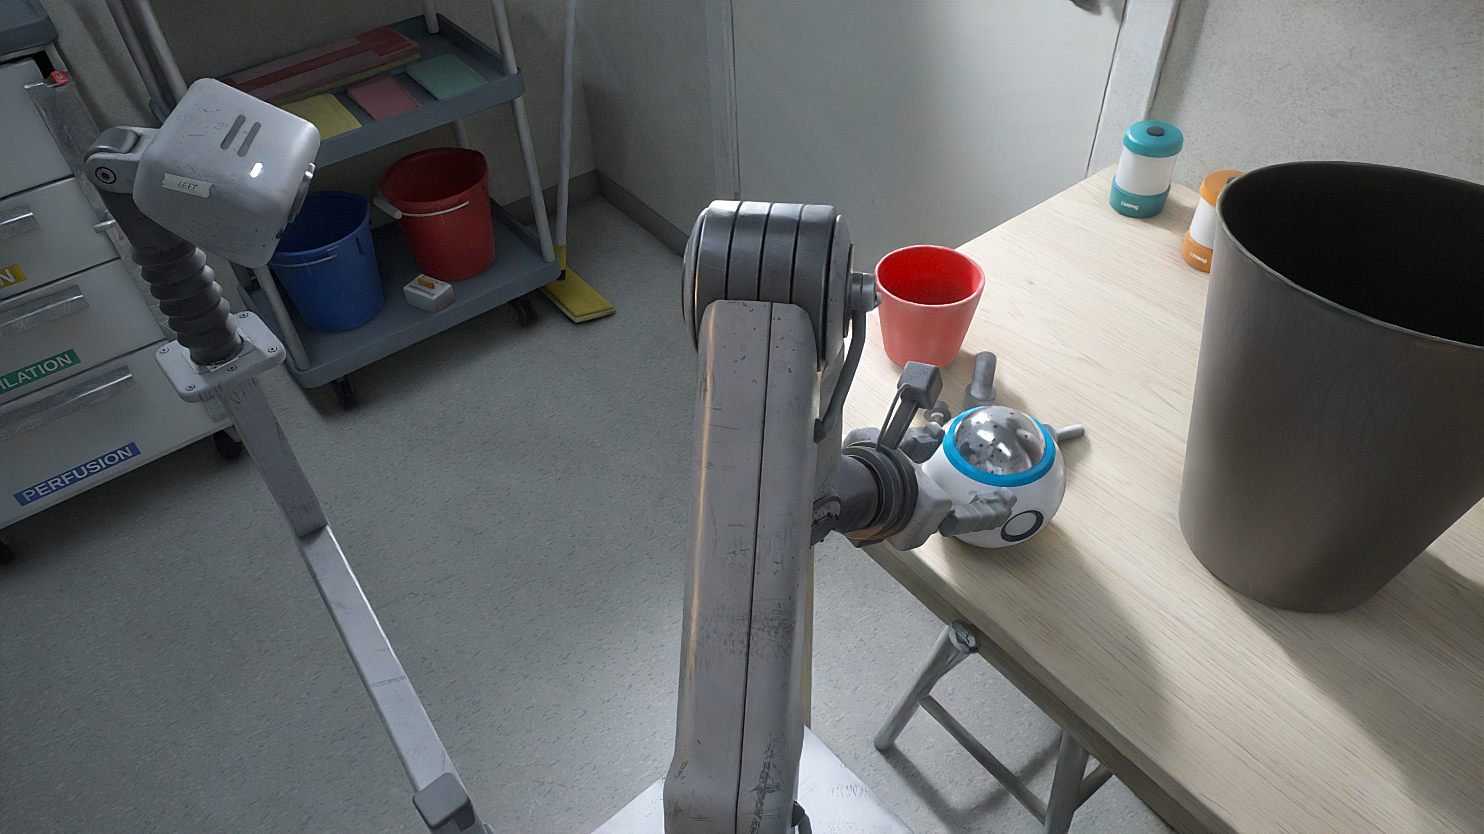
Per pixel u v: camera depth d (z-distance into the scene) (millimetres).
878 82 1643
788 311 384
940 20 1476
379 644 649
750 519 396
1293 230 778
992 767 1347
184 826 1501
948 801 1482
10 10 1454
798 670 449
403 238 2353
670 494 1938
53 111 1457
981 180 1557
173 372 600
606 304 2338
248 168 505
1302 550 761
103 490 2006
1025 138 1449
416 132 1840
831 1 1645
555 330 2314
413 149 2324
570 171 2627
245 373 600
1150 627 810
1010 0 1361
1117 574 848
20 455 1702
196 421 1867
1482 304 745
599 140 2580
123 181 514
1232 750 732
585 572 1812
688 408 2109
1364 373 640
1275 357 682
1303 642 794
